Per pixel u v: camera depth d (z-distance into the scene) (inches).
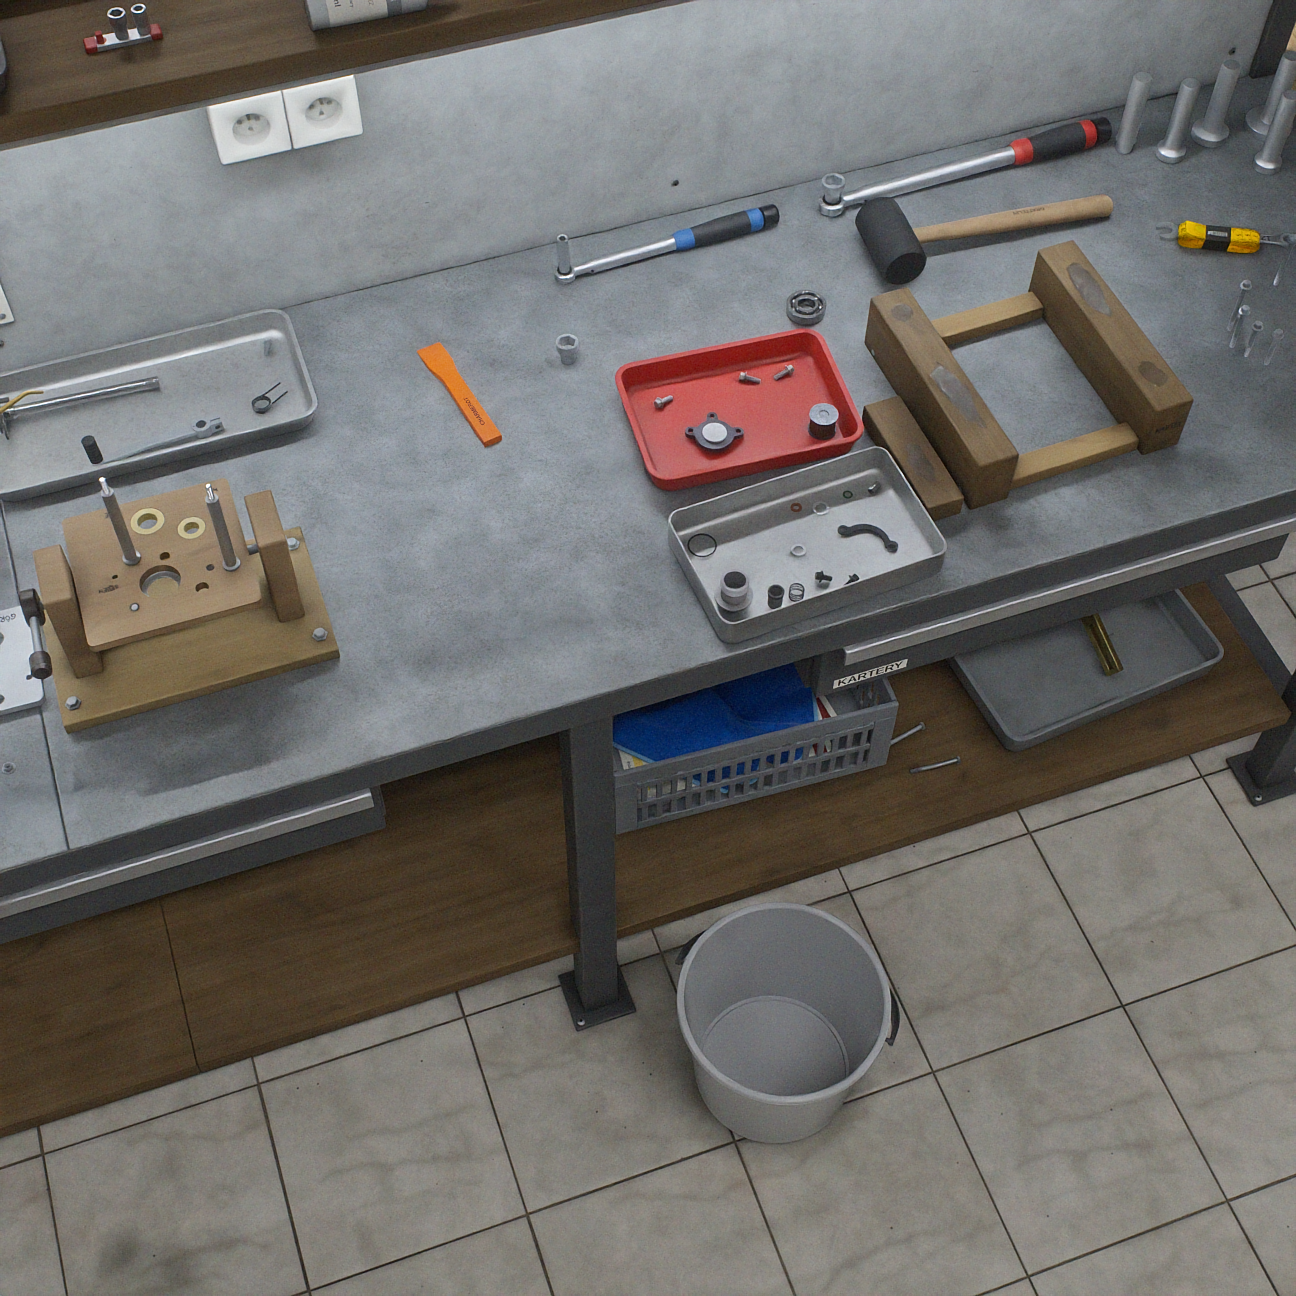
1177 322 84.35
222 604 69.04
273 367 82.26
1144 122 92.38
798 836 99.23
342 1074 100.38
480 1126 98.76
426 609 74.71
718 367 82.07
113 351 81.41
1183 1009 102.92
